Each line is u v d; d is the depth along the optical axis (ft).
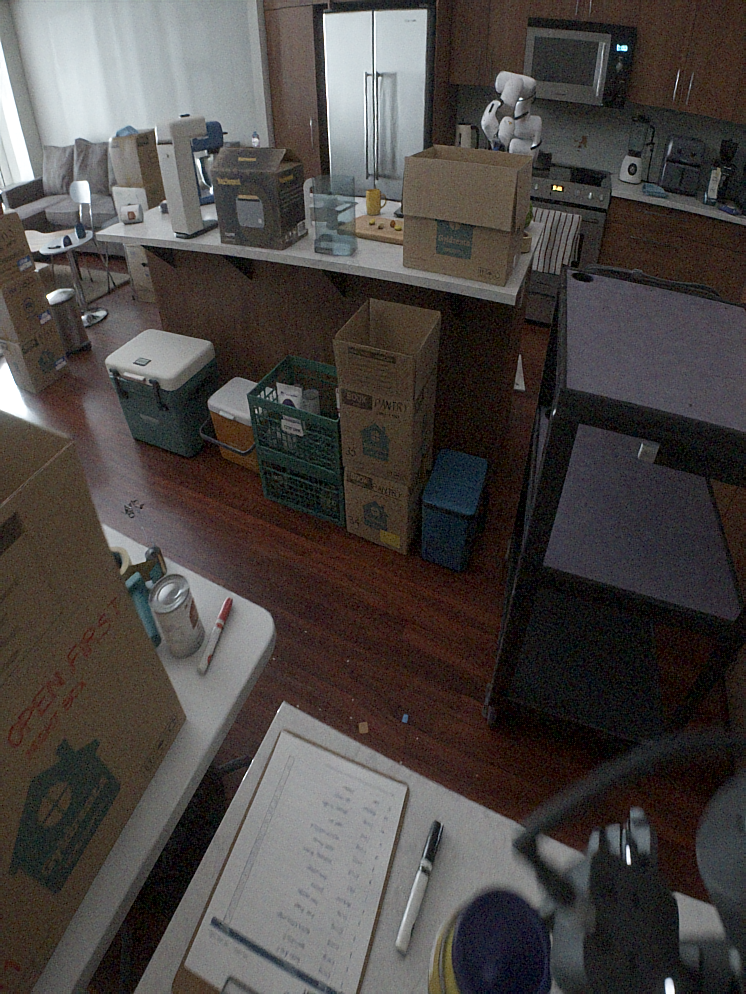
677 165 9.546
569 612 5.188
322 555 6.666
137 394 7.789
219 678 2.654
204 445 8.457
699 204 9.269
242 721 5.015
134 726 2.068
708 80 8.480
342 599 6.148
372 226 6.692
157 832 2.090
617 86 9.160
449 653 5.604
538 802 4.441
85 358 10.996
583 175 9.823
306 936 1.723
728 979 0.515
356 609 6.042
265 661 2.832
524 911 0.797
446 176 4.907
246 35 12.991
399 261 5.815
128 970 2.884
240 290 7.831
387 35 9.471
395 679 5.377
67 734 1.688
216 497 7.496
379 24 9.415
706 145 9.817
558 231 10.281
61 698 1.640
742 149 9.496
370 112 10.464
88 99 16.380
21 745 1.485
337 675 5.410
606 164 11.008
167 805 2.175
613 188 9.731
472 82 10.517
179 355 7.719
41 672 1.537
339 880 1.863
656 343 3.238
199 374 7.824
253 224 6.136
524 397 9.567
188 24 13.450
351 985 1.615
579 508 3.973
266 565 6.536
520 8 9.336
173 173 6.233
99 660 1.805
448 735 4.927
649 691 4.510
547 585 3.548
